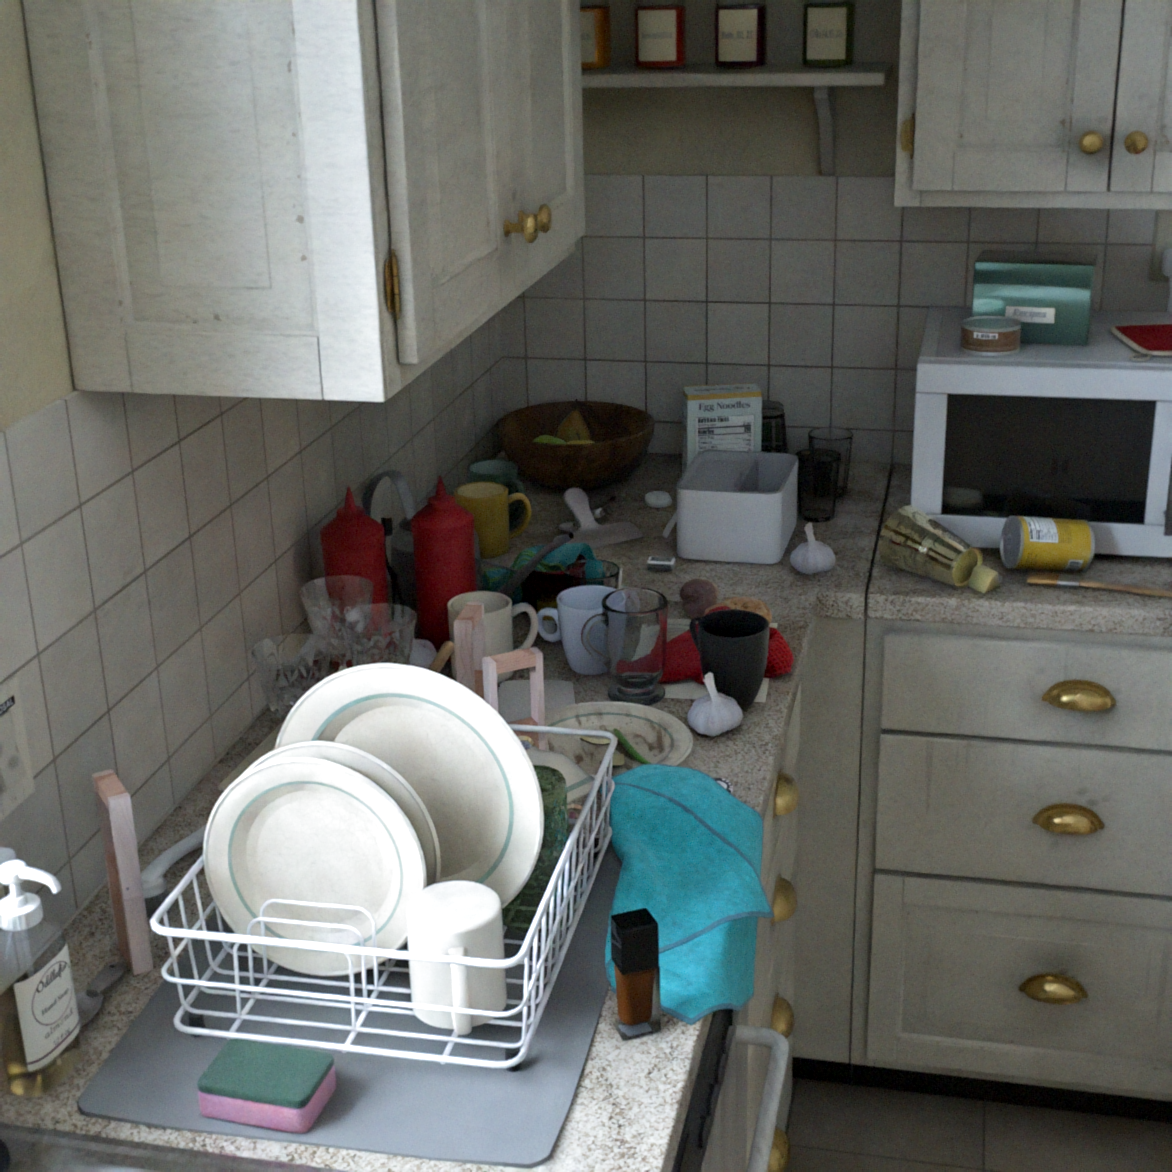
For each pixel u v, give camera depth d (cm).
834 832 258.3
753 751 195.9
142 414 174.6
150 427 176.4
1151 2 232.4
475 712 149.3
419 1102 138.4
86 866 168.7
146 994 154.2
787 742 222.4
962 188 246.6
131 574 174.3
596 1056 144.2
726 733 200.4
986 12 237.9
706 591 233.2
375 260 151.2
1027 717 242.5
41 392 157.1
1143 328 257.1
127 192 154.8
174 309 157.8
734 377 297.5
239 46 147.0
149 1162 132.8
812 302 289.8
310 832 149.3
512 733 148.8
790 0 274.0
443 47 160.4
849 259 285.8
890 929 259.7
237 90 148.5
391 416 249.5
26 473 153.8
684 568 251.3
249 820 149.6
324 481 224.8
